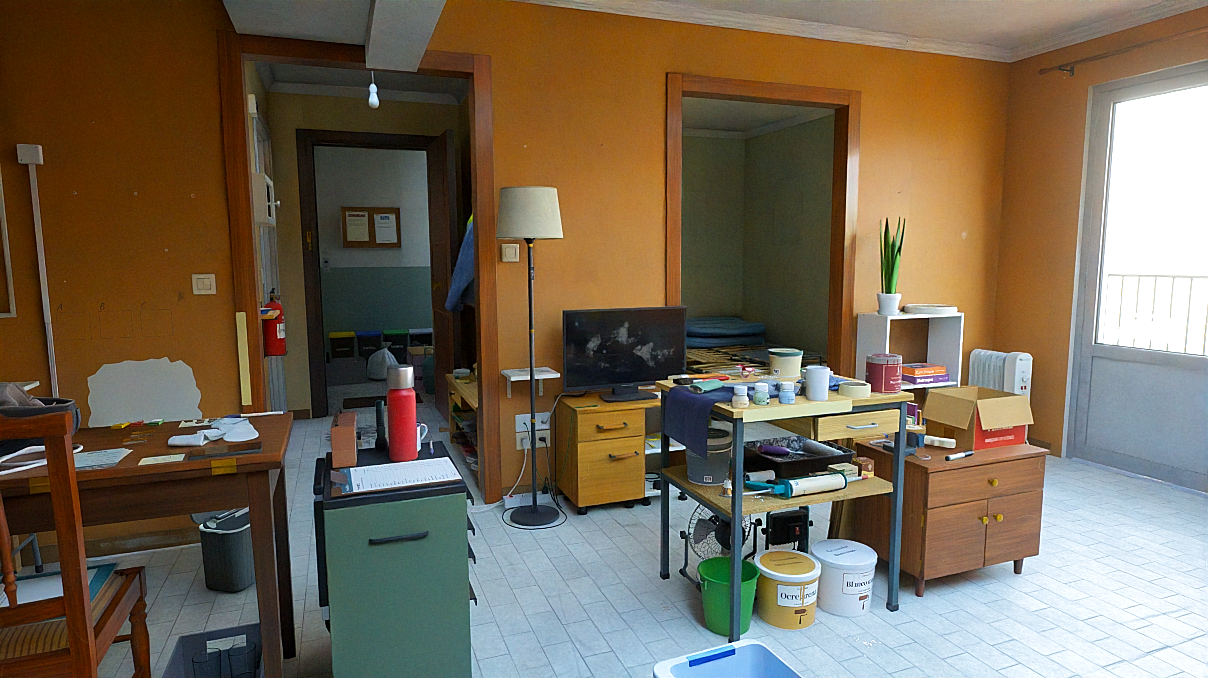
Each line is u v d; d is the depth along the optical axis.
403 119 5.231
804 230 6.235
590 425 3.153
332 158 7.051
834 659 2.078
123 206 2.738
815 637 2.198
